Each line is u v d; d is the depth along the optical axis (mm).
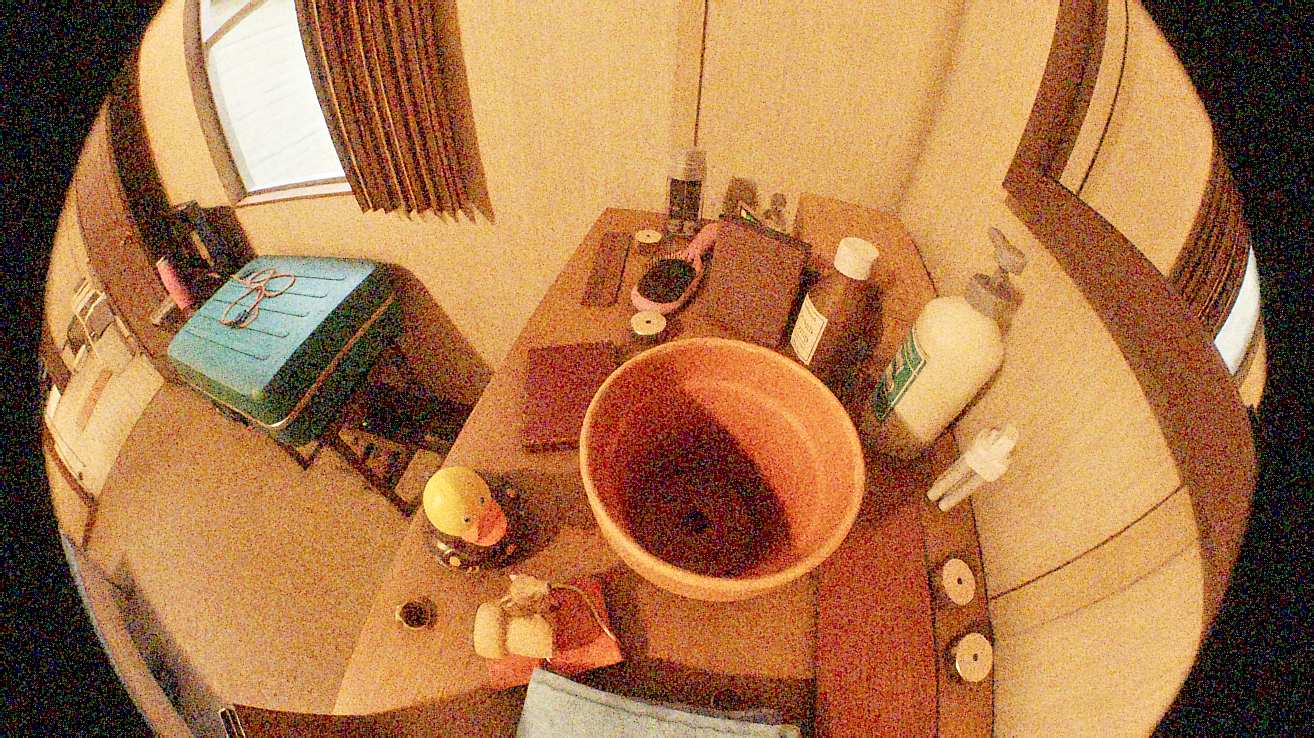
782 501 241
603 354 380
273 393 557
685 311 450
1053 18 155
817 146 520
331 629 814
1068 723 103
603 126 567
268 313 668
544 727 164
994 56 267
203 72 481
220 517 954
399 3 388
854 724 179
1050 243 231
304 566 921
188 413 1238
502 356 1066
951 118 382
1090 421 179
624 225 587
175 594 693
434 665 204
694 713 182
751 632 232
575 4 425
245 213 825
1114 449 153
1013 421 266
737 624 236
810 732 185
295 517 1023
